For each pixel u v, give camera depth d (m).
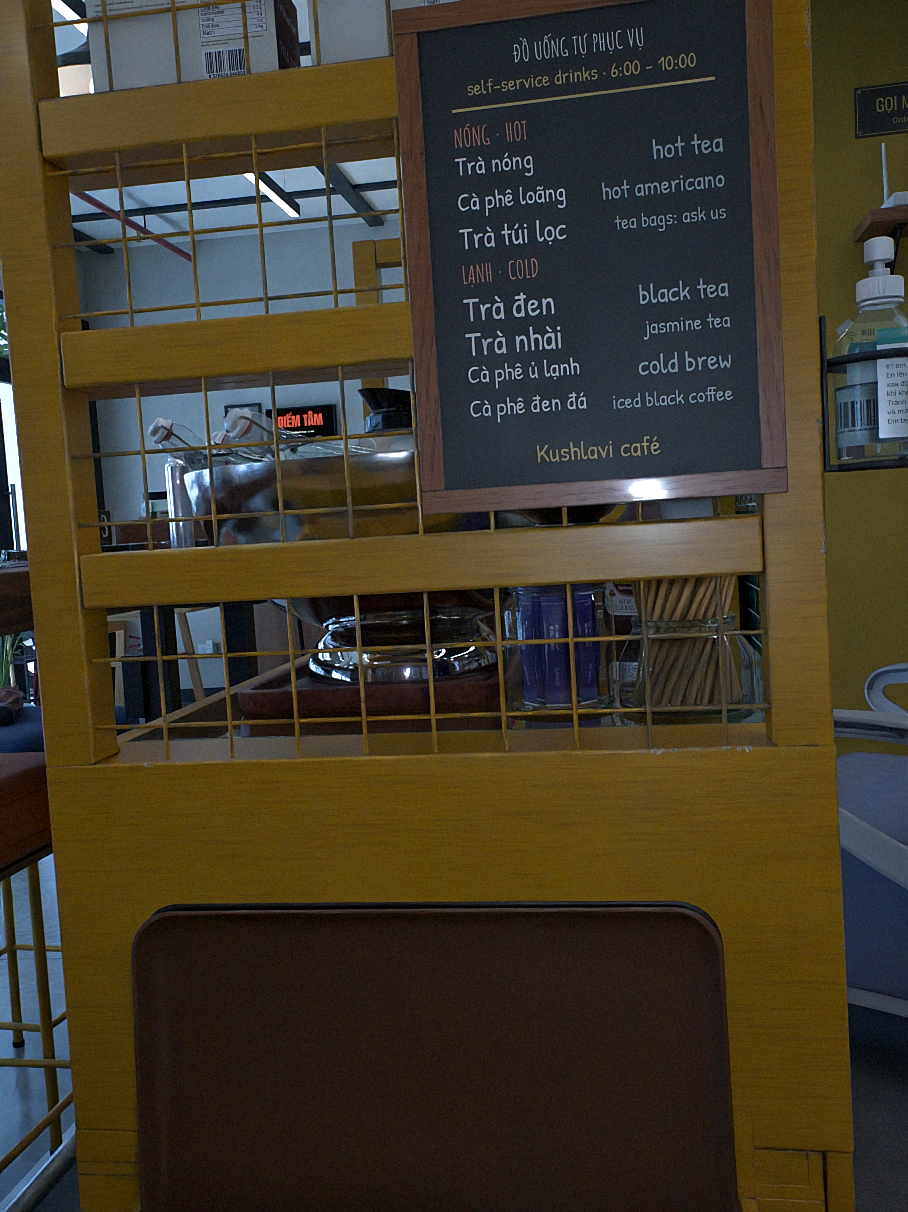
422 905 0.763
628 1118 0.747
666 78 0.706
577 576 0.750
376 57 0.749
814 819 0.739
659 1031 0.744
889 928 2.000
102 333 0.789
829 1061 0.750
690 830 0.752
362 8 0.754
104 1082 0.836
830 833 0.738
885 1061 2.125
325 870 0.795
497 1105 0.761
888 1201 1.708
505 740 0.770
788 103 0.706
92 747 0.817
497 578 0.759
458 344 0.740
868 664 2.851
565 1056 0.754
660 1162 0.744
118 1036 0.831
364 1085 0.775
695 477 0.720
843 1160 0.755
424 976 0.769
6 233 0.794
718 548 0.734
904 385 0.698
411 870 0.785
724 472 0.717
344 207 6.617
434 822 0.780
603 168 0.717
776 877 0.746
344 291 0.765
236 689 1.175
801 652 0.731
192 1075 0.795
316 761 0.790
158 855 0.815
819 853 0.740
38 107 0.784
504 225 0.729
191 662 5.260
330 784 0.790
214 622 7.336
